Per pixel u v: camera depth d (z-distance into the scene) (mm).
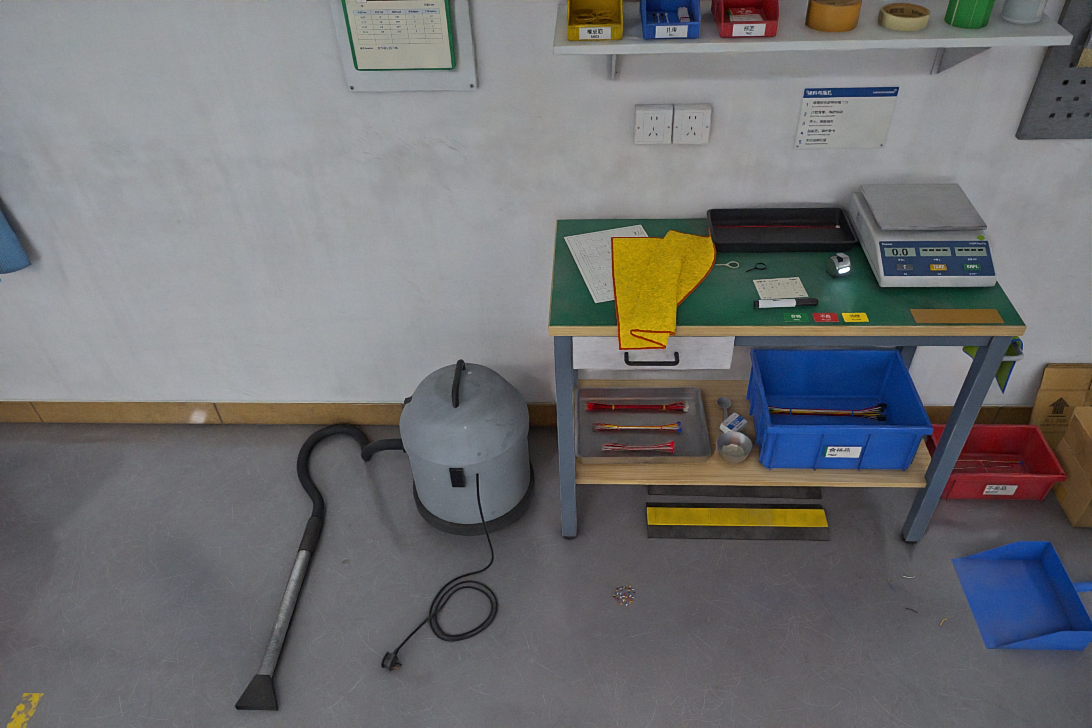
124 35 1790
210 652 2009
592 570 2150
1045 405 2340
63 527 2324
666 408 2249
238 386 2511
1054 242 2038
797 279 1797
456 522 2171
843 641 1970
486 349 2364
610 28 1505
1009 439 2359
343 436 2561
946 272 1728
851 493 2315
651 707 1863
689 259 1868
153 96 1883
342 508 2340
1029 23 1505
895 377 2159
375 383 2477
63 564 2226
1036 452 2313
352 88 1824
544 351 2359
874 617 2016
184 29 1775
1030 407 2412
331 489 2396
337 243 2136
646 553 2185
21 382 2542
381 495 2372
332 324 2325
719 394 2301
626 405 2257
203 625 2067
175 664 1988
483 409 2005
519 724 1844
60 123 1939
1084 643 1908
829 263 1792
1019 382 2358
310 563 2199
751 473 2075
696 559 2164
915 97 1805
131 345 2415
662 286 1774
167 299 2290
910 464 2078
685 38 1515
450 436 1986
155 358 2447
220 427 2611
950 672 1901
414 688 1919
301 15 1743
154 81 1858
